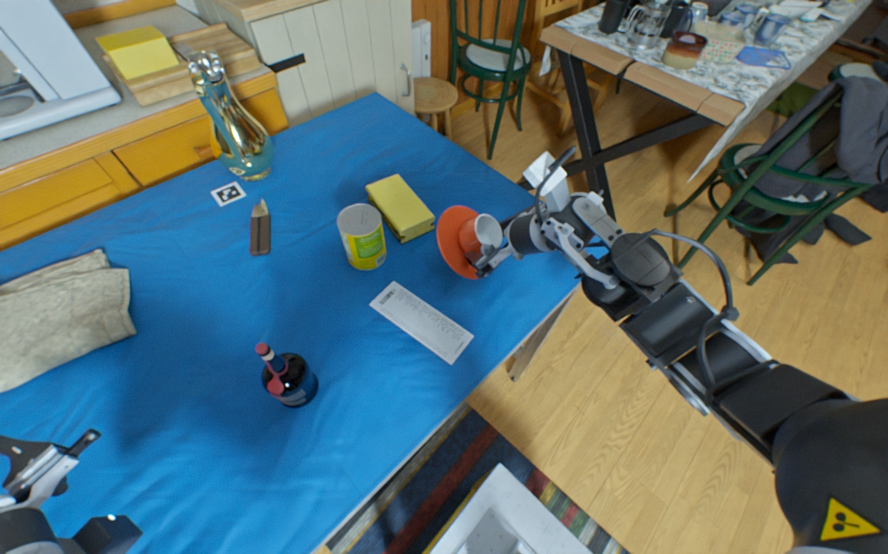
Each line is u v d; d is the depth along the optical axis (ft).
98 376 1.821
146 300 2.074
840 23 5.371
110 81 2.735
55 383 1.792
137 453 1.636
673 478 4.053
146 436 1.677
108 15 3.266
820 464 0.611
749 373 1.034
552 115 8.062
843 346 5.099
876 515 0.506
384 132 3.075
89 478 1.574
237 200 2.550
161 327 1.985
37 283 2.014
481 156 7.129
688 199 5.884
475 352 1.986
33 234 2.491
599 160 5.144
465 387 1.874
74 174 2.446
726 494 3.987
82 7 3.166
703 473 4.095
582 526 3.746
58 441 1.649
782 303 5.467
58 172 2.381
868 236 6.022
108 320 1.882
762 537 3.777
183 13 3.445
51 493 1.038
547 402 4.467
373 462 1.659
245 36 3.256
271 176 2.705
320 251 2.329
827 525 0.540
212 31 2.936
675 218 6.395
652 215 6.411
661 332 1.207
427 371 1.913
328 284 2.191
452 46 6.108
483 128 7.663
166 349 1.916
